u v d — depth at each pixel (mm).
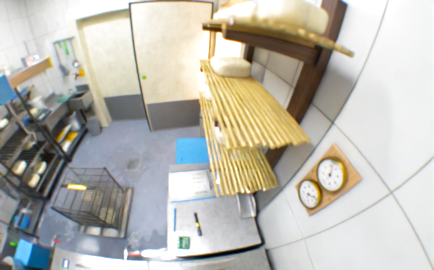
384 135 197
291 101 474
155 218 1478
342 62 284
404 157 150
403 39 116
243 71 654
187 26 1586
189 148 1403
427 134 104
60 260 391
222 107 458
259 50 739
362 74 234
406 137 147
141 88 1982
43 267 371
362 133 254
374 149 222
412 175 130
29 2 726
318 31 202
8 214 737
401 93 150
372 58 198
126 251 988
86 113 2291
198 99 2401
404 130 151
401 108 154
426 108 103
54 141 1499
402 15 97
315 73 351
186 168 1010
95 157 2001
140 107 2632
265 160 643
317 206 367
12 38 737
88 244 1079
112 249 1118
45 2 862
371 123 229
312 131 434
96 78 2051
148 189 1746
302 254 419
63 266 375
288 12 179
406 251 98
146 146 2303
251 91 579
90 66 1835
